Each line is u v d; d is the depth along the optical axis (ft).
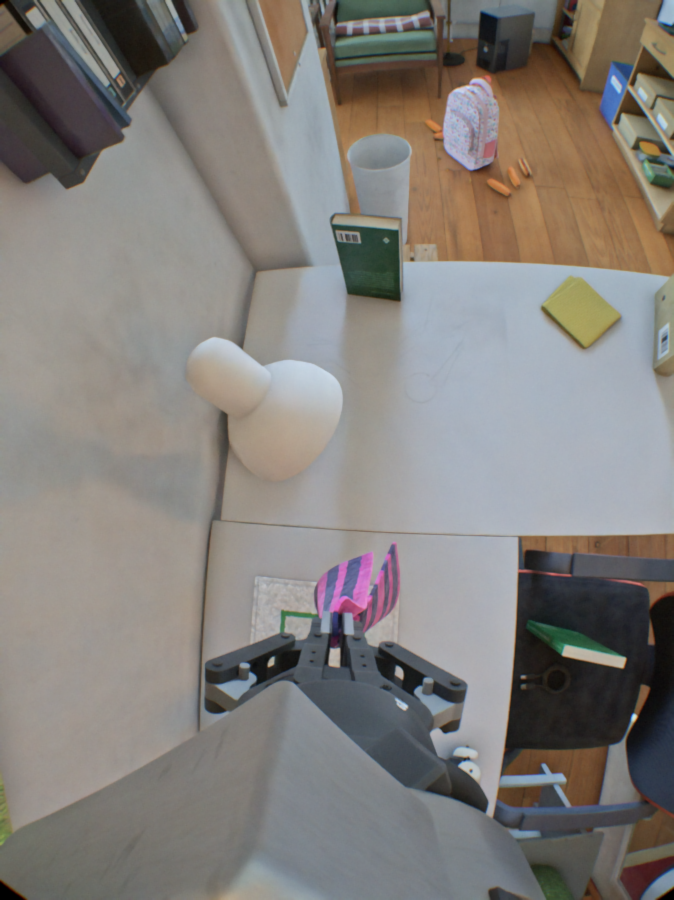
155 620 1.784
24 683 0.964
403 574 2.121
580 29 4.998
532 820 1.572
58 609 1.178
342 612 0.795
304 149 2.472
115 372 1.520
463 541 2.108
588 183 5.264
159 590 1.839
